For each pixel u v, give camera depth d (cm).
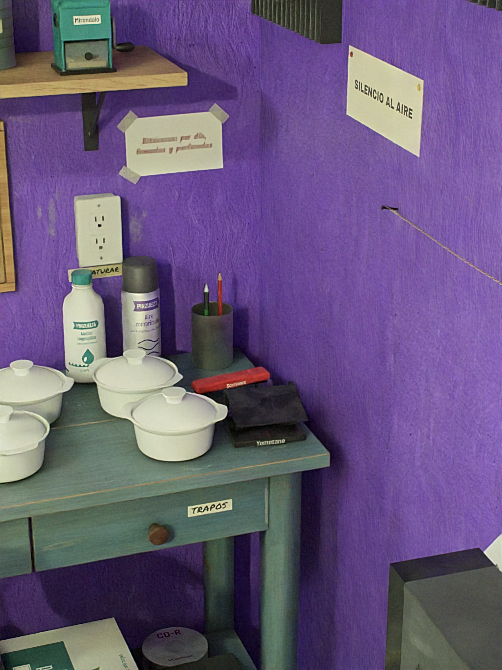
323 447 205.1
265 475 200.8
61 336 232.5
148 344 227.8
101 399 214.9
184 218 232.1
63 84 192.1
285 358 233.3
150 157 225.8
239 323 243.3
